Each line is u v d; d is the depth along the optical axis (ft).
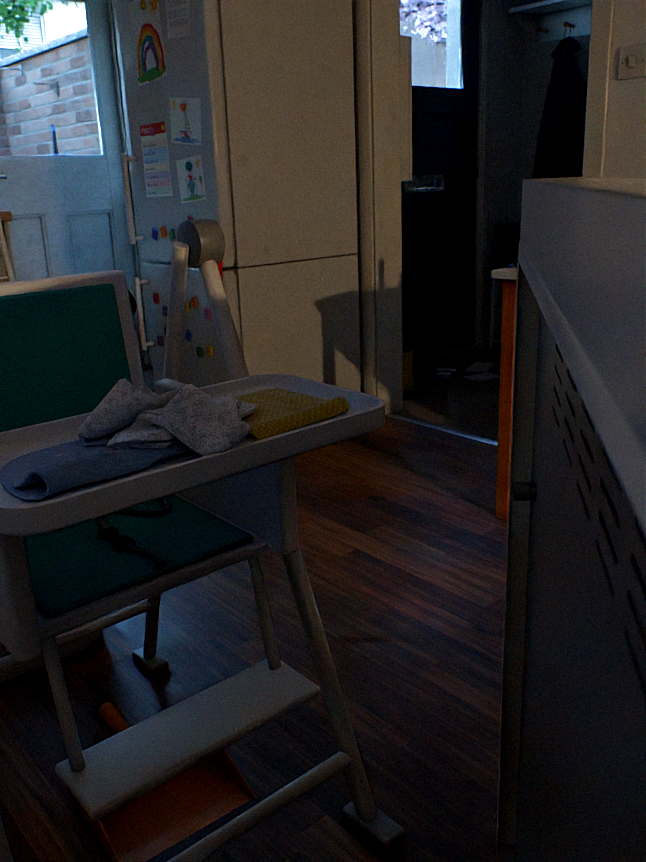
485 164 14.023
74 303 3.929
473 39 13.282
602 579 1.352
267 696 3.529
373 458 9.365
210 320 9.548
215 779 4.399
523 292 2.793
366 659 5.462
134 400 2.813
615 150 7.556
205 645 5.704
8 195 12.625
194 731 3.322
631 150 7.438
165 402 2.893
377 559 6.885
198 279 9.551
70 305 3.916
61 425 3.039
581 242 1.084
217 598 6.344
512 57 14.011
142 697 5.151
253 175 9.107
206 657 5.559
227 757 4.406
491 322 14.730
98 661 5.562
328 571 6.709
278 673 3.691
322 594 6.341
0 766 4.582
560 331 1.353
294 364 10.076
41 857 3.946
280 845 3.960
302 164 9.527
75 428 3.077
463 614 5.972
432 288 13.958
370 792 4.021
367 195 10.103
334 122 9.713
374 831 3.924
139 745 3.252
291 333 9.942
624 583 1.160
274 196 9.356
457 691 5.086
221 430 2.605
